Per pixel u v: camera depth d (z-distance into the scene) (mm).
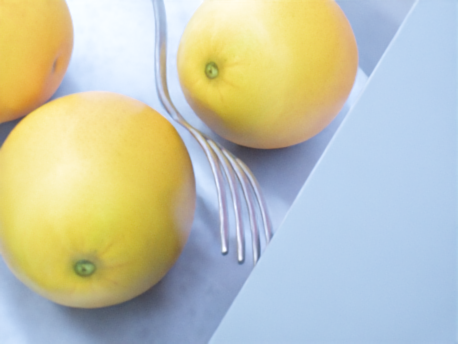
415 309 145
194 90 279
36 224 224
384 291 147
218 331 177
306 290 156
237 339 175
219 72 272
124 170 228
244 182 243
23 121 247
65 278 228
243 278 283
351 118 130
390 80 122
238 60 267
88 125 234
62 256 225
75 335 259
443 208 131
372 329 153
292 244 151
